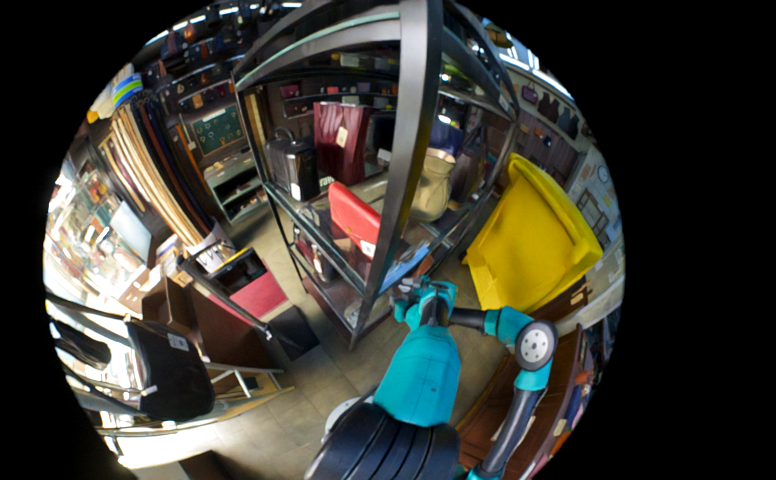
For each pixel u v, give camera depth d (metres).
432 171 0.342
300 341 1.305
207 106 1.012
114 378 0.311
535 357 0.154
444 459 0.051
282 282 1.618
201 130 1.169
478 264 1.279
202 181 1.605
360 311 0.450
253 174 2.060
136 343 0.156
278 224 0.842
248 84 0.232
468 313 0.403
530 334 0.186
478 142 0.968
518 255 0.789
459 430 0.708
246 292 1.566
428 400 0.106
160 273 1.266
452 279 1.543
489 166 0.603
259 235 1.961
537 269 0.604
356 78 1.443
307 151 0.402
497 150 1.922
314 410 1.018
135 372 0.427
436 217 0.445
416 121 0.087
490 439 0.393
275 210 0.772
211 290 0.343
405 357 0.162
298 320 1.400
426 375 0.129
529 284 0.674
